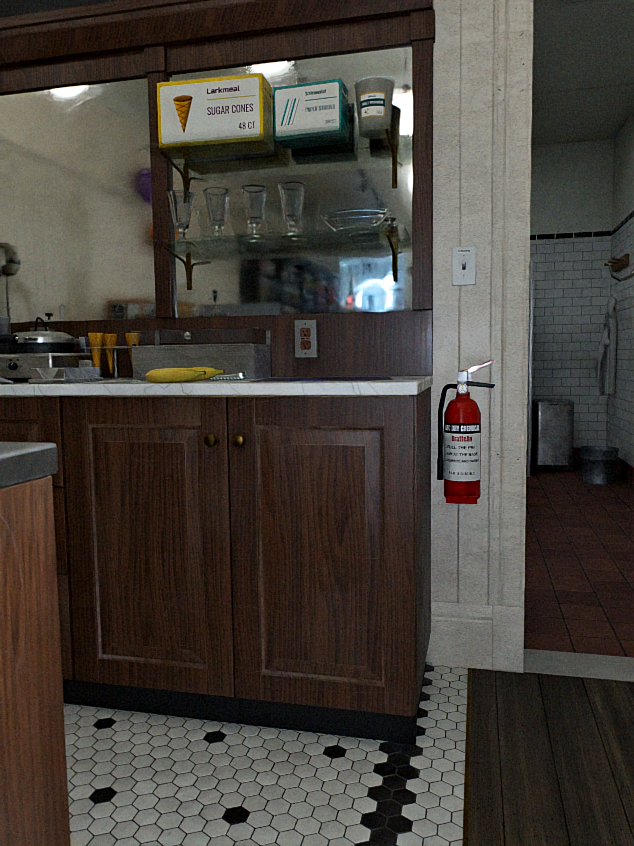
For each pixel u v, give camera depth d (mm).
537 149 5892
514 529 2065
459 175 2021
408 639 1633
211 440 1669
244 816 1454
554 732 1761
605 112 5118
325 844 1366
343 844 1366
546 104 4938
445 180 2030
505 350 2022
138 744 1733
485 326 2043
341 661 1679
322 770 1612
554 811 1456
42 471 627
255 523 1697
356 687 1676
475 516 2103
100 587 1826
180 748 1714
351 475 1629
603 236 5836
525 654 2214
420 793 1522
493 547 2079
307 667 1706
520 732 1763
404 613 1630
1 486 574
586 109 5050
